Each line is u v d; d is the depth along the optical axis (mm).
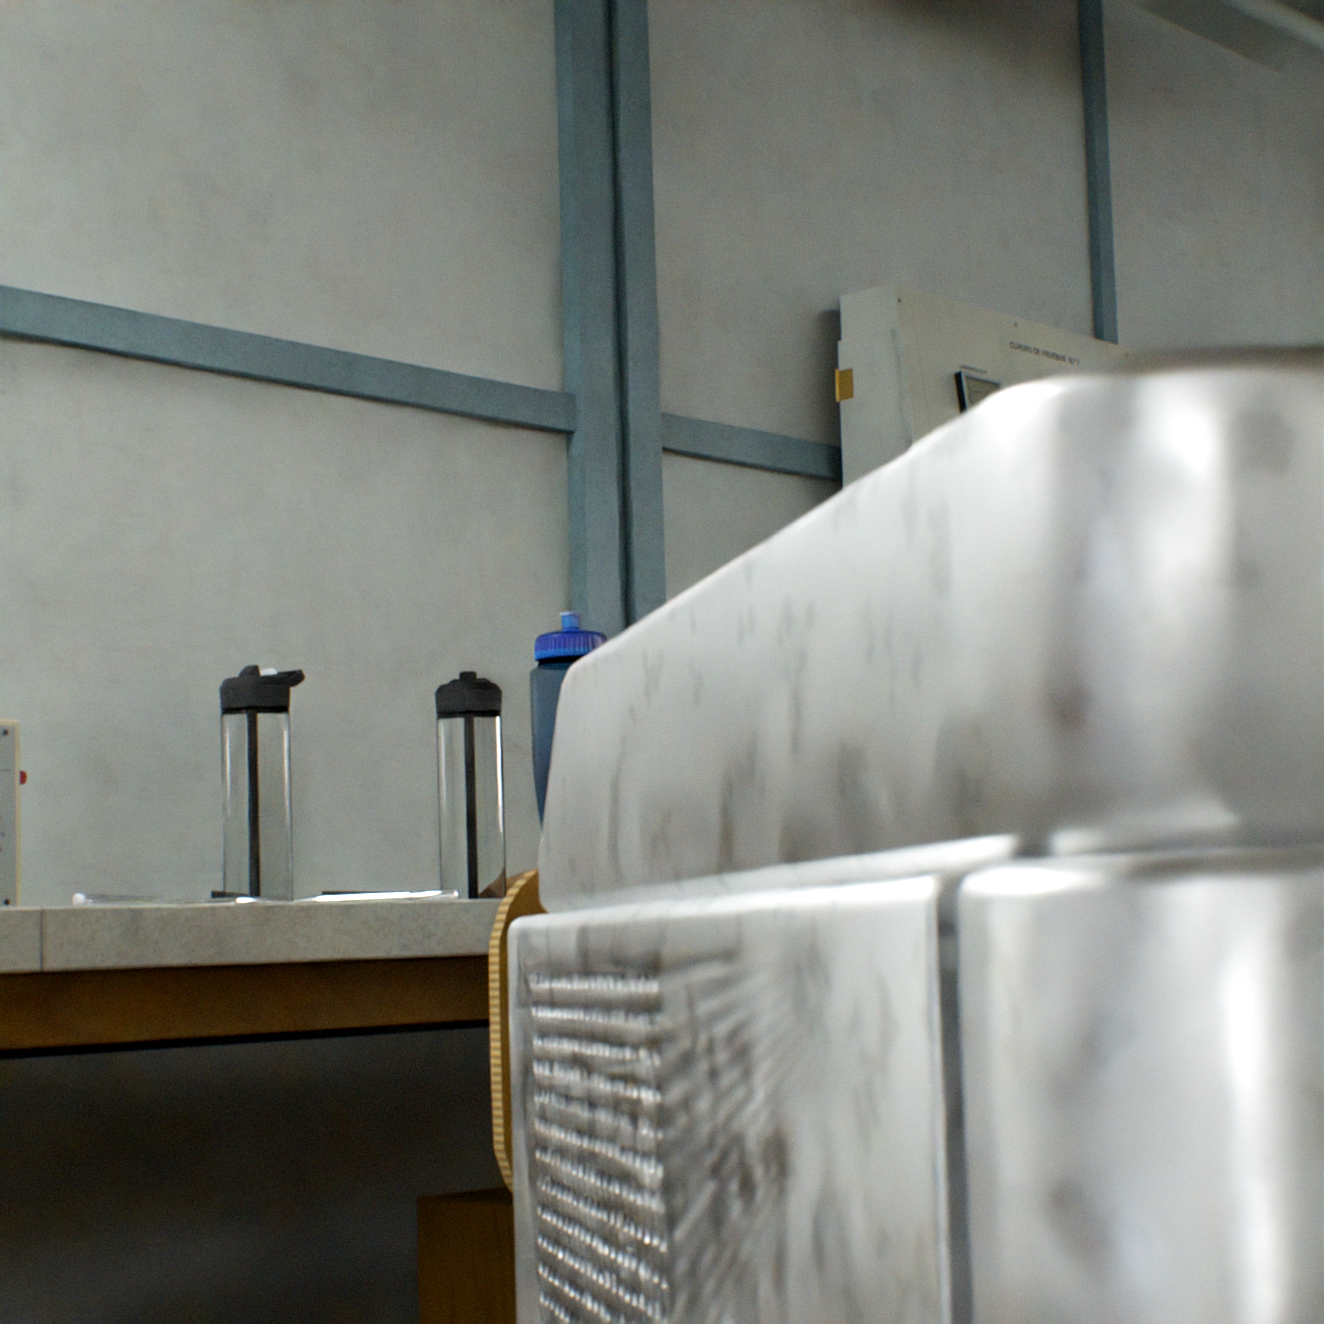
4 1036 1783
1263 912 450
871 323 3583
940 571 549
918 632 565
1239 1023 449
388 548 2996
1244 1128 447
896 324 3552
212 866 2767
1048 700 501
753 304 3539
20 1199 2555
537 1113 986
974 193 3967
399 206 3055
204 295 2824
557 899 1020
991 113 4020
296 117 2945
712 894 775
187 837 2745
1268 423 488
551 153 3260
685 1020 733
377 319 3013
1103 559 494
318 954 1833
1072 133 4194
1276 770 482
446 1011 2094
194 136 2832
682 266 3433
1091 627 495
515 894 1226
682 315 3425
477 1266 2484
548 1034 961
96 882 2654
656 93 3423
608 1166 848
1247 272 4595
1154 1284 452
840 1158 579
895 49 3841
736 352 3503
